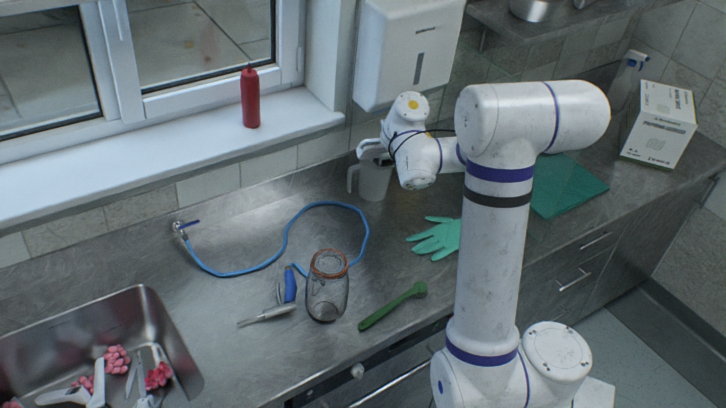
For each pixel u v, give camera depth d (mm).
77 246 1715
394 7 1714
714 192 2679
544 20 1960
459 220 2074
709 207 2720
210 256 1864
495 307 1276
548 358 1387
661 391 2742
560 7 2061
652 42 2690
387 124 1782
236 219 1988
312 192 2117
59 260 1709
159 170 1701
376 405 2035
